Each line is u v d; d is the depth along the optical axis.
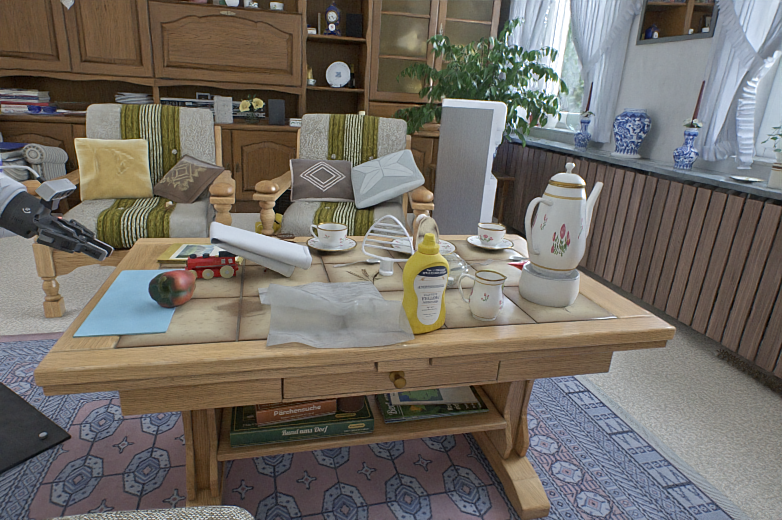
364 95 4.089
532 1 3.735
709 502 1.319
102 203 2.253
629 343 1.035
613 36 2.926
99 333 0.862
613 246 2.666
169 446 1.401
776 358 1.828
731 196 1.984
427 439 1.496
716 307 2.063
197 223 2.133
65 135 3.519
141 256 1.258
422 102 4.210
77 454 1.350
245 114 3.919
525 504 1.225
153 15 3.539
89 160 2.293
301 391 0.926
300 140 2.750
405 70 3.883
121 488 1.247
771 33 2.006
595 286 1.245
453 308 1.063
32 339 1.916
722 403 1.788
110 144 2.347
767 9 1.998
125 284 1.073
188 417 1.085
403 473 1.355
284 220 2.270
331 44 4.240
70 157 3.573
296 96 4.299
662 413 1.708
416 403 1.306
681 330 2.366
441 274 0.919
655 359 2.075
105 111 2.461
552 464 1.424
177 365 0.799
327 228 1.428
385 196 2.467
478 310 1.000
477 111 2.672
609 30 2.999
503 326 0.992
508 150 3.791
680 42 2.536
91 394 1.608
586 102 3.195
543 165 3.312
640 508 1.285
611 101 2.992
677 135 2.570
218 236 1.072
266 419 1.147
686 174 2.179
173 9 3.556
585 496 1.314
